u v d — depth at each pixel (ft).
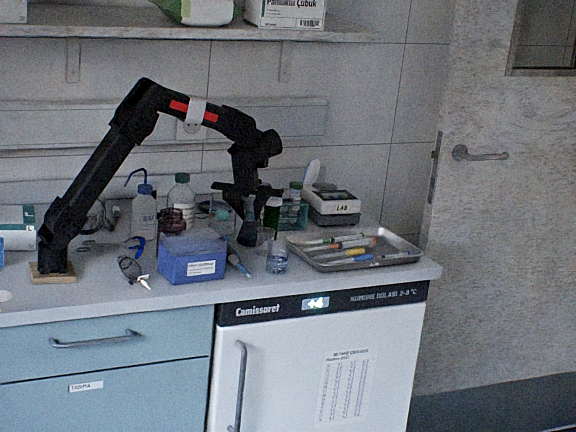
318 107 9.175
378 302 7.909
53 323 6.714
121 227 8.093
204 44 8.637
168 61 8.544
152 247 7.764
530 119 9.808
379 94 9.618
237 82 8.902
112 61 8.324
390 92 9.667
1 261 7.071
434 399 10.555
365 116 9.633
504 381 10.923
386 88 9.630
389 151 9.903
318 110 9.186
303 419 7.962
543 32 10.251
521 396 11.117
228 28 7.735
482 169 9.764
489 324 10.528
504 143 9.771
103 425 7.167
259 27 7.878
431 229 9.749
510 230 10.198
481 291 10.316
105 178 6.961
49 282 6.947
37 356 6.745
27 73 8.044
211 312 7.247
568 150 10.163
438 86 9.896
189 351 7.278
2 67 7.939
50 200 8.440
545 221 10.365
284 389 7.770
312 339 7.724
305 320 7.632
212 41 8.661
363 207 9.996
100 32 7.253
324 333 7.756
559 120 9.973
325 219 8.540
